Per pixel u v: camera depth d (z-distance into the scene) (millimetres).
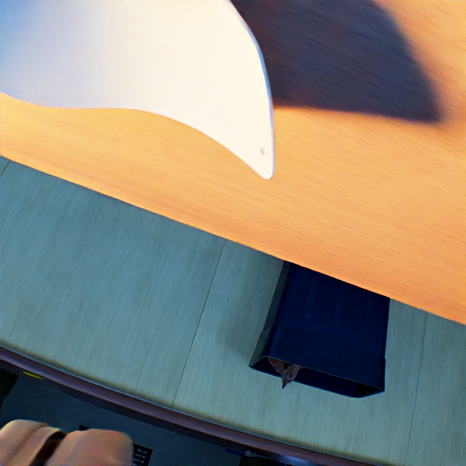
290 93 207
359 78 189
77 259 2199
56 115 267
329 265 340
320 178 255
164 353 2122
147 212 2392
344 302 1962
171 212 334
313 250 327
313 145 234
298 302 1918
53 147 300
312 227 302
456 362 2477
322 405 2198
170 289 2256
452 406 2358
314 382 2052
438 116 193
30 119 277
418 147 213
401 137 211
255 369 2035
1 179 2261
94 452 73
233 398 2112
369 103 199
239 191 288
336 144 228
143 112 246
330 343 1860
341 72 189
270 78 203
